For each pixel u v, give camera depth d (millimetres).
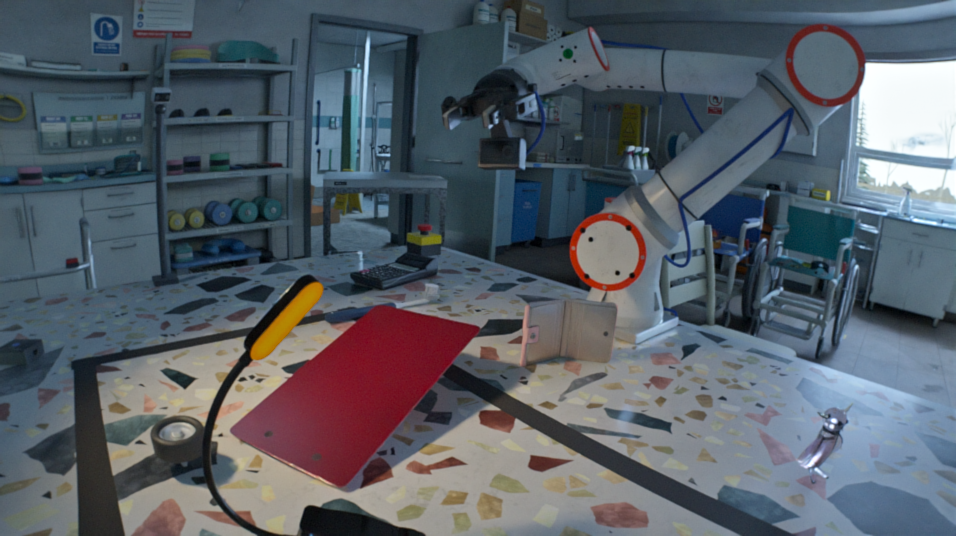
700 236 1964
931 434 543
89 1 2528
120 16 2672
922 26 3461
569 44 772
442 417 607
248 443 502
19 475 384
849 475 470
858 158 4150
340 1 3839
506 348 825
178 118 2799
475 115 715
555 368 760
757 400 665
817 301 3130
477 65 3998
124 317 809
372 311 744
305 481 462
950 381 2439
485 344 836
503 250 5138
